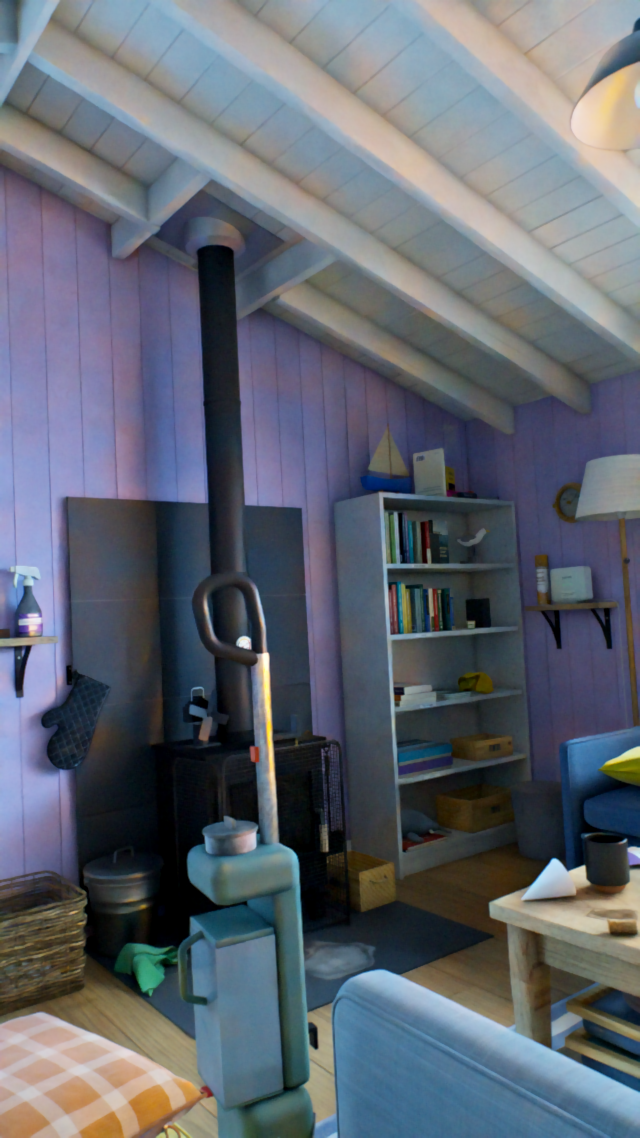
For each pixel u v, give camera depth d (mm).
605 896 1552
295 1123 1298
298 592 3252
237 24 1960
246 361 3227
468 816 3392
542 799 3248
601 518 3253
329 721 3333
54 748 2600
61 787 2666
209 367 2803
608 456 3332
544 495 3586
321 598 3357
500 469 3783
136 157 2563
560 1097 690
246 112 2300
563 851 3265
